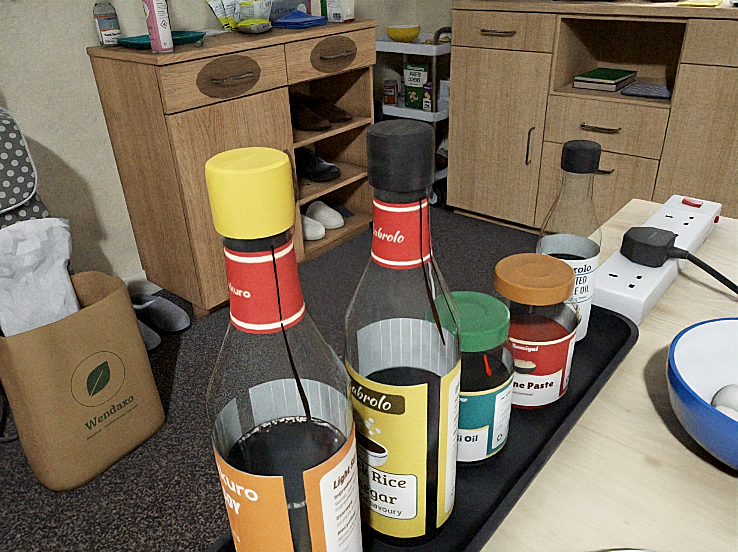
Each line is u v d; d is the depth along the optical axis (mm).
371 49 2191
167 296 2158
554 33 2075
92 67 1797
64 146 1802
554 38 2086
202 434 1535
